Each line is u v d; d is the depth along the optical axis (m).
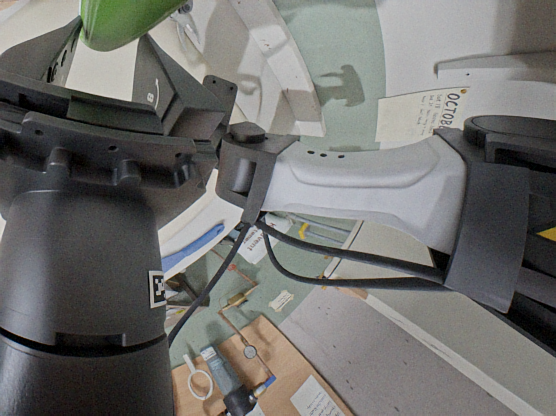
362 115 0.166
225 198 0.148
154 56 0.105
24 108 0.063
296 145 0.126
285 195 0.094
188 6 0.301
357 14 0.152
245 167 0.146
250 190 0.123
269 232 0.079
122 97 0.273
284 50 0.286
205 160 0.054
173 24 0.309
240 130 0.183
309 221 0.343
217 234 0.233
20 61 0.069
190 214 0.248
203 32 0.318
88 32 0.117
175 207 0.056
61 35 0.098
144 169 0.054
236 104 0.303
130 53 0.287
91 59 0.276
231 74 0.313
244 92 0.312
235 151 0.158
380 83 0.122
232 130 0.194
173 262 0.212
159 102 0.086
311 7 0.226
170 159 0.052
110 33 0.095
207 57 0.310
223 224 0.250
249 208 0.113
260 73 0.327
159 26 0.304
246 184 0.139
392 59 0.093
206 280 0.599
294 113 0.324
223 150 0.175
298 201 0.079
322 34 0.226
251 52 0.331
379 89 0.124
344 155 0.073
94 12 0.088
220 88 0.292
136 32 0.088
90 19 0.098
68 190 0.050
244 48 0.329
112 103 0.062
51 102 0.062
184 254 0.217
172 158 0.052
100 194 0.051
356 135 0.180
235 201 0.136
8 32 0.262
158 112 0.084
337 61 0.212
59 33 0.099
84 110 0.058
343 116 0.218
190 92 0.078
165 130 0.075
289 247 0.418
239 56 0.324
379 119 0.116
